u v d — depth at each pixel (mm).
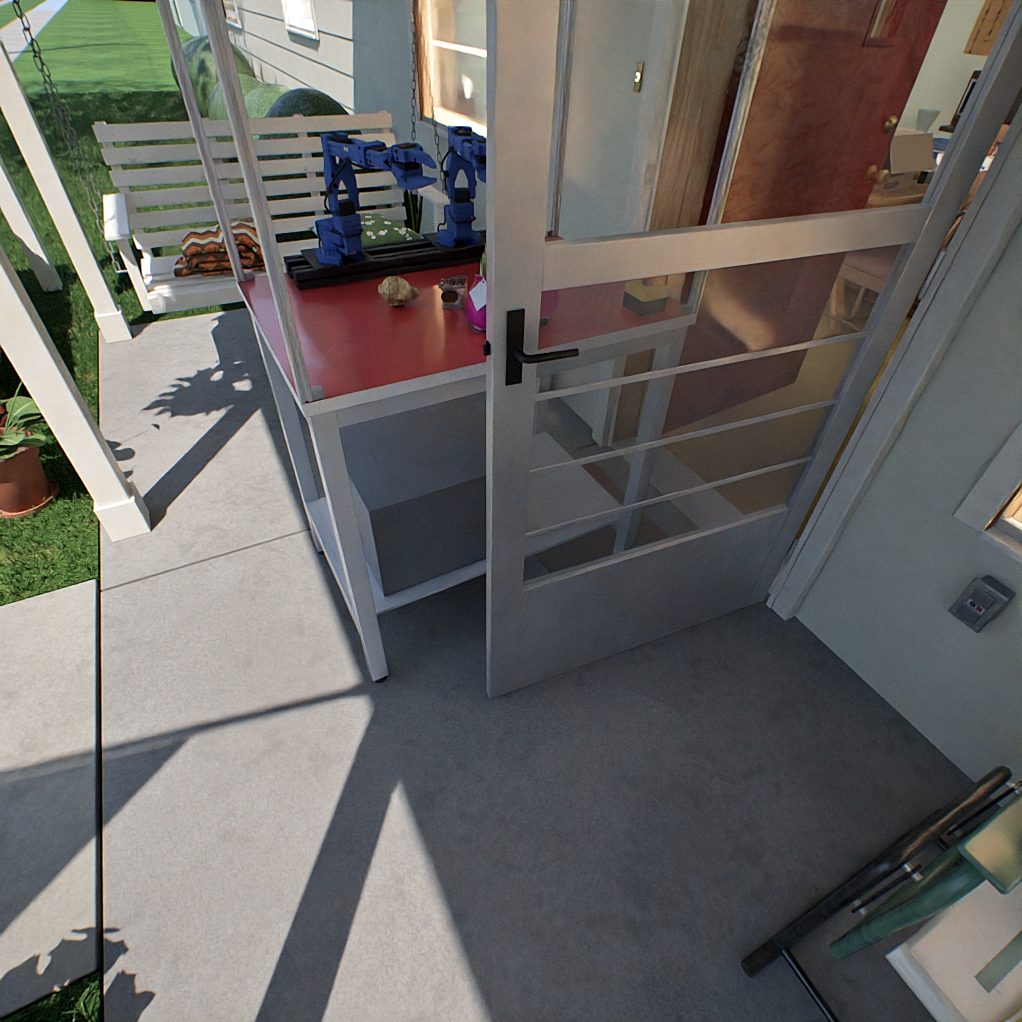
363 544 1522
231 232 1259
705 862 1266
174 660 1591
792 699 1569
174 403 2538
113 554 1872
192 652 1612
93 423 1719
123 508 1856
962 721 1396
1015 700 1278
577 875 1239
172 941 1130
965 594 1259
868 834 1320
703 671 1624
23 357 1499
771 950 1128
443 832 1292
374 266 1348
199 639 1644
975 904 858
